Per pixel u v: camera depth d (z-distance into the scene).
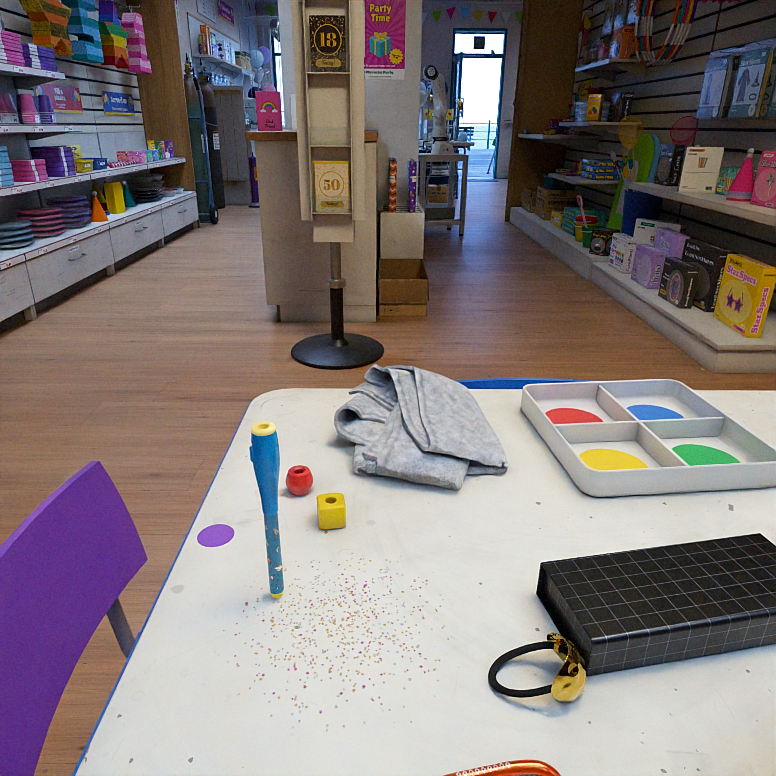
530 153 6.044
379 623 0.431
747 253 3.038
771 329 2.586
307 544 0.512
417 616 0.438
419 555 0.500
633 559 0.450
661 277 3.054
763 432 0.706
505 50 10.589
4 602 0.496
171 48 5.181
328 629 0.426
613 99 4.430
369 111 3.770
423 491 0.587
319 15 2.045
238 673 0.391
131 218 4.194
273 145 2.724
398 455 0.592
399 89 3.721
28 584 0.529
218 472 0.617
